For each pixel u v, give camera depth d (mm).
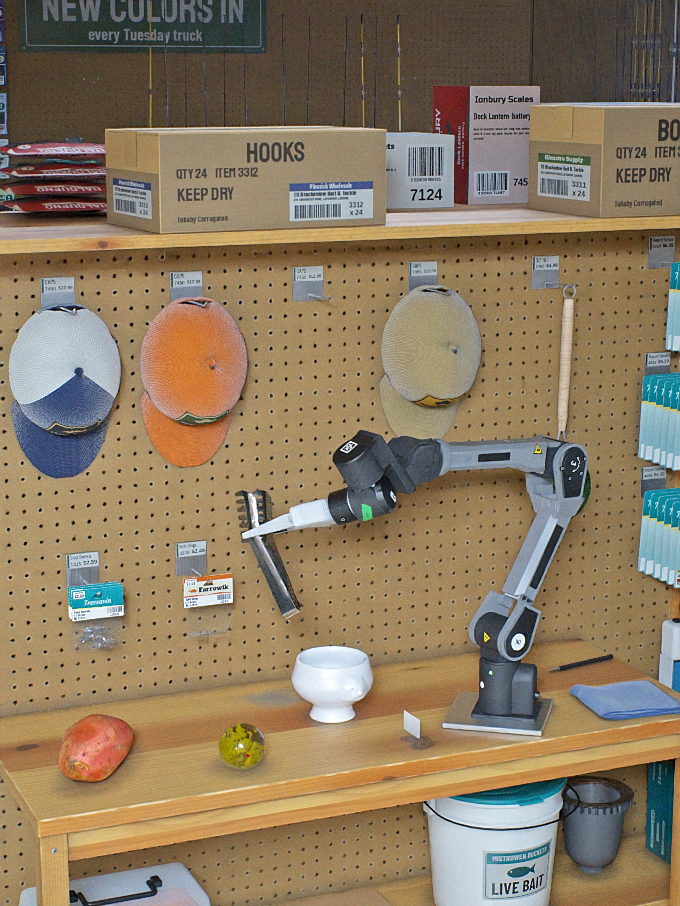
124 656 2917
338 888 3092
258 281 2822
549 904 3041
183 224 2523
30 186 2774
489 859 2926
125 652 2855
